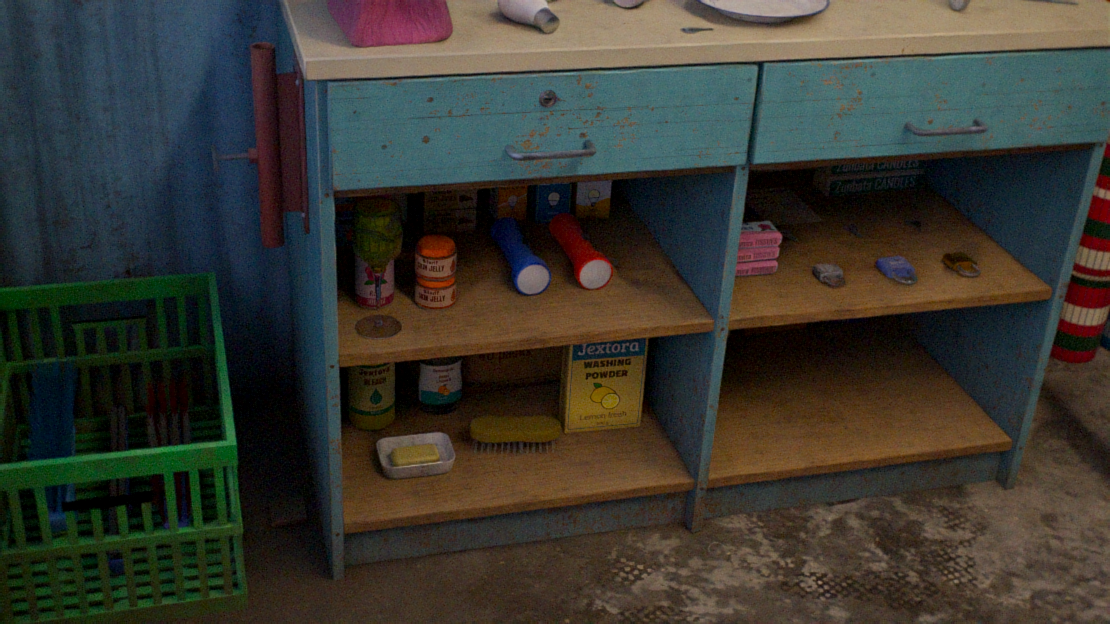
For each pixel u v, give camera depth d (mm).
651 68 1832
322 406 2038
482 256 2240
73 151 2261
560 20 1881
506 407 2400
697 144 1904
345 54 1717
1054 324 2269
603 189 2358
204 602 2043
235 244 2414
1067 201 2189
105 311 2412
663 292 2165
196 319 2466
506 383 2438
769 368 2560
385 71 1731
